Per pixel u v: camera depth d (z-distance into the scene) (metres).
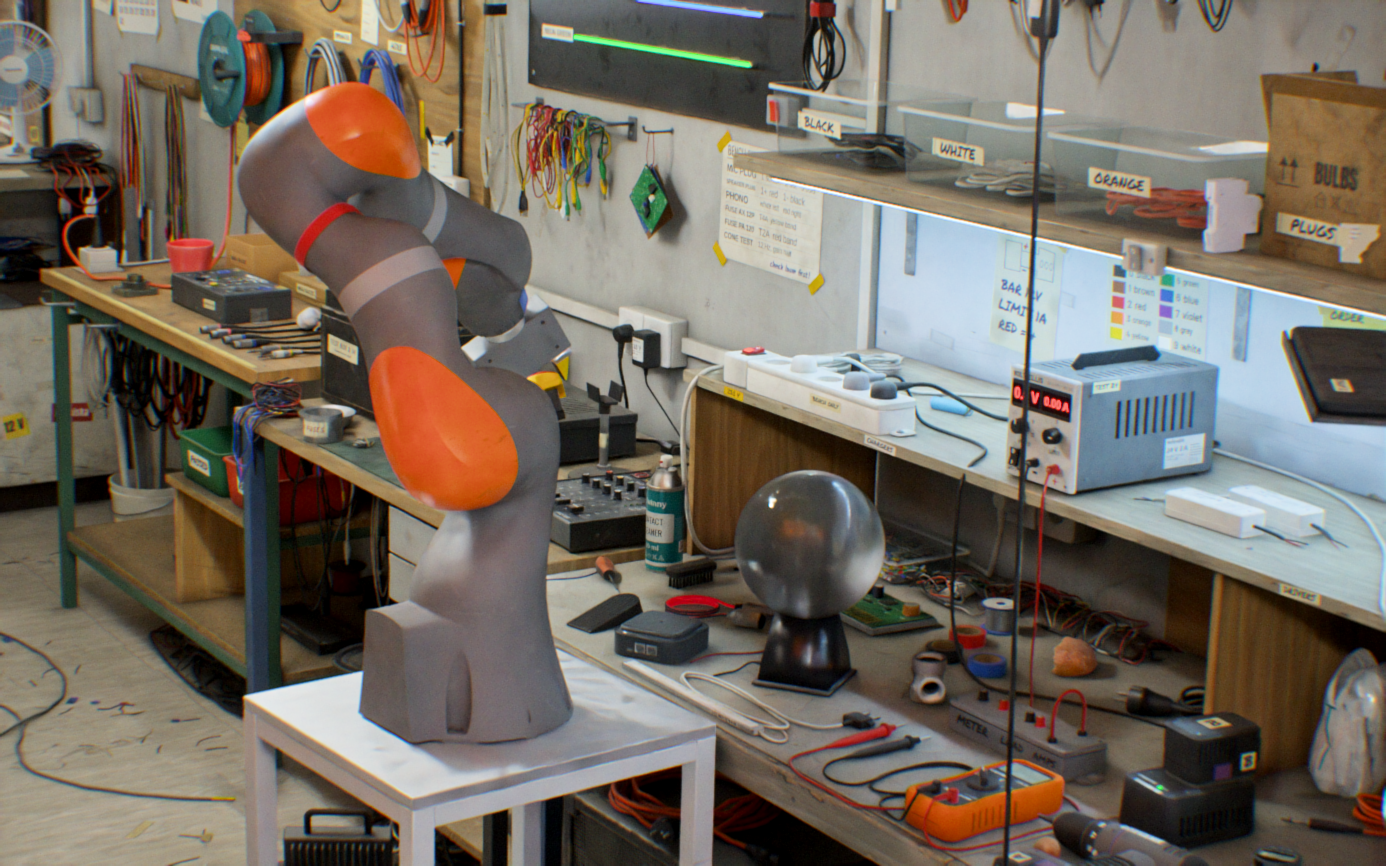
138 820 4.848
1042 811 2.898
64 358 5.984
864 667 3.417
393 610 3.059
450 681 3.048
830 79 4.005
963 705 3.161
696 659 3.426
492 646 3.047
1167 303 3.474
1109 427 3.176
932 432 3.494
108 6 6.827
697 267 4.488
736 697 3.287
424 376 2.984
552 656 3.135
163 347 5.382
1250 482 3.264
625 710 3.169
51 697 5.509
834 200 4.119
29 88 7.066
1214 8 3.348
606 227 4.739
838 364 3.826
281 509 5.086
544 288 4.964
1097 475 3.182
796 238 4.219
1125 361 3.252
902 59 3.927
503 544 3.067
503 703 3.050
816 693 3.297
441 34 5.178
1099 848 2.740
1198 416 3.259
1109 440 3.181
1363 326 3.177
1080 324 3.631
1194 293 3.427
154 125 6.642
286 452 5.312
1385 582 2.816
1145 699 3.242
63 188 6.742
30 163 7.020
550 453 3.067
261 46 5.813
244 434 4.834
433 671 3.040
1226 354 3.389
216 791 5.003
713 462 3.901
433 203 3.270
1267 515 3.056
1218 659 2.960
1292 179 2.961
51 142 7.353
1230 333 3.378
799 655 3.308
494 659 3.048
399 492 4.253
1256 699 3.012
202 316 5.439
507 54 4.989
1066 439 3.156
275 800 3.212
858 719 3.179
